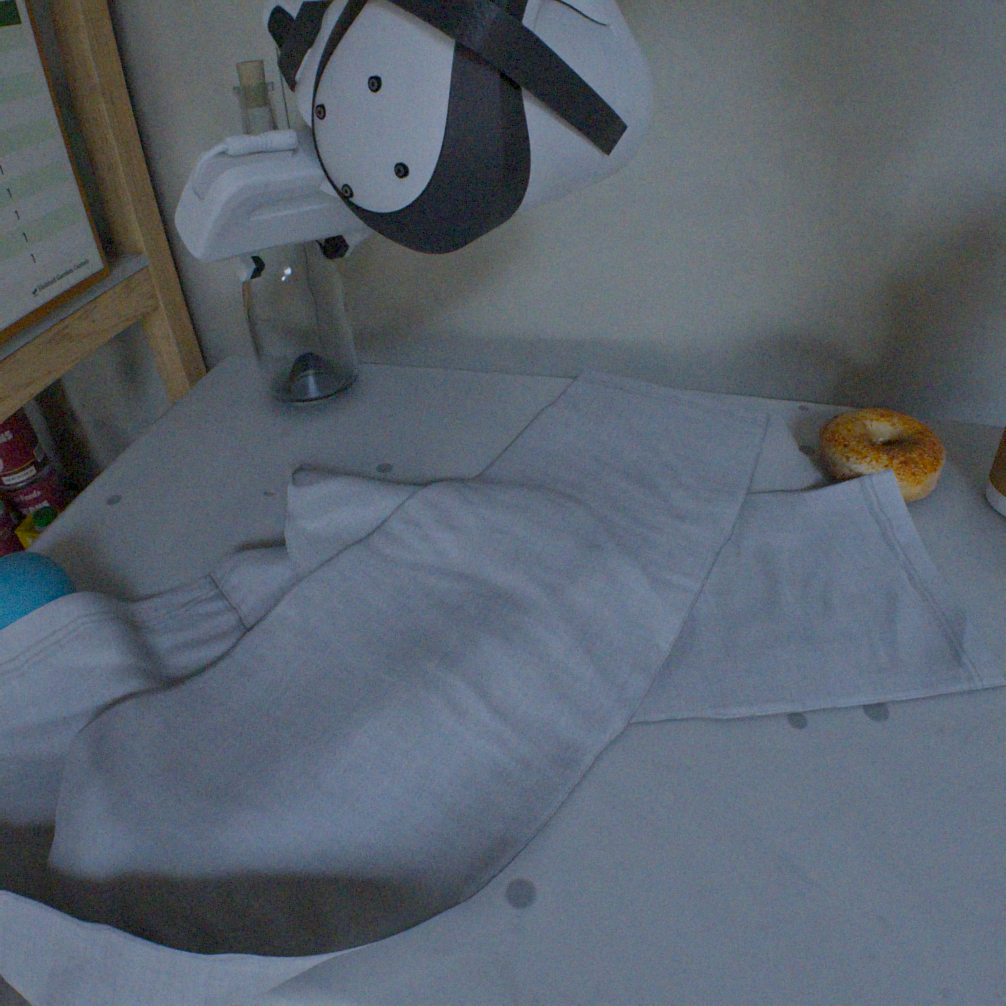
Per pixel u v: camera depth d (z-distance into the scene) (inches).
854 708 12.21
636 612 13.73
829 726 11.94
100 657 12.44
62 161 18.86
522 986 8.83
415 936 9.40
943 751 11.33
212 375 23.30
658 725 12.16
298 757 11.00
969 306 21.27
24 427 29.51
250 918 9.36
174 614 14.34
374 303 26.49
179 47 20.92
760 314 23.43
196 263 26.80
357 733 11.23
